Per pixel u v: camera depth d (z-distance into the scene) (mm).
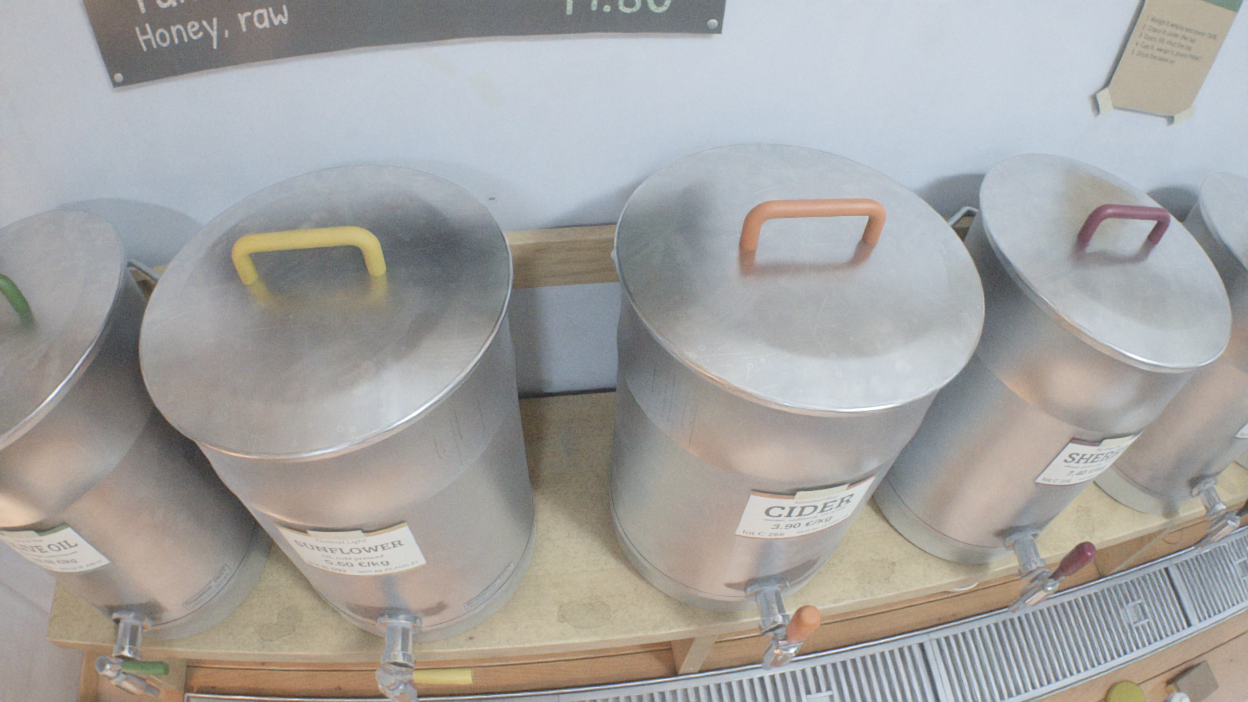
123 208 554
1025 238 509
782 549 570
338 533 445
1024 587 652
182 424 363
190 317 407
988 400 570
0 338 379
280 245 403
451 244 459
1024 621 976
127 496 464
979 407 582
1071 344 478
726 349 420
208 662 873
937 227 509
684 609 694
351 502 420
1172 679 911
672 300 442
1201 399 632
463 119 563
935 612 1006
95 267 434
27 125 459
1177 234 539
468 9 480
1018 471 588
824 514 527
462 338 414
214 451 383
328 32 471
